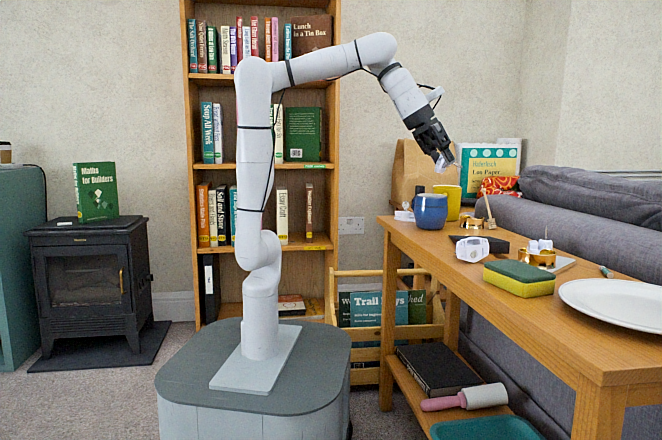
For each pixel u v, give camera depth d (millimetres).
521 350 1125
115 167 1749
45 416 1357
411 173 1886
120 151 1901
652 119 1882
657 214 853
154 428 1304
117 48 1826
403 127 2059
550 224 1006
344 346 1203
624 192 938
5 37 1762
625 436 803
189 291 2054
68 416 1357
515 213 1150
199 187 1712
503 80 2086
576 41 1770
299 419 919
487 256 877
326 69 1012
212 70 1652
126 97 1865
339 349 1186
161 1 1818
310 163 1770
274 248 1081
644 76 1840
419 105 1020
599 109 1839
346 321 1533
